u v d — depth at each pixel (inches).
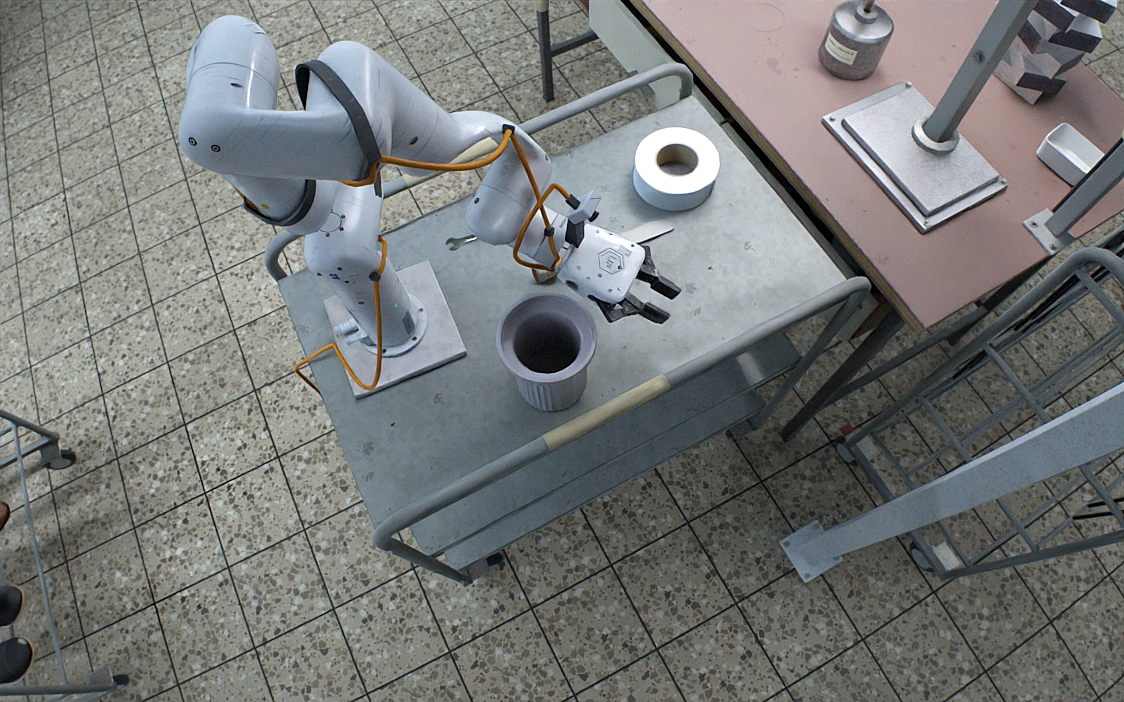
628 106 99.10
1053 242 44.52
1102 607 66.87
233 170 24.44
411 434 43.08
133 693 69.45
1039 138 48.59
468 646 70.15
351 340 43.92
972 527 71.71
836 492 74.41
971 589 69.04
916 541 66.30
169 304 89.78
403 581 73.27
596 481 66.33
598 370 44.14
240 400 83.29
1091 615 66.66
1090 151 46.20
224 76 23.28
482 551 64.21
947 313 43.06
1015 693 64.30
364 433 43.30
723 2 56.06
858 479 74.83
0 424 83.88
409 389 44.37
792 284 45.90
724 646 68.65
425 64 105.19
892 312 48.37
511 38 106.44
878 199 46.97
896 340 81.43
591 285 36.19
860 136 47.95
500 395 43.82
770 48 53.53
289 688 69.20
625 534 73.97
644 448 67.41
